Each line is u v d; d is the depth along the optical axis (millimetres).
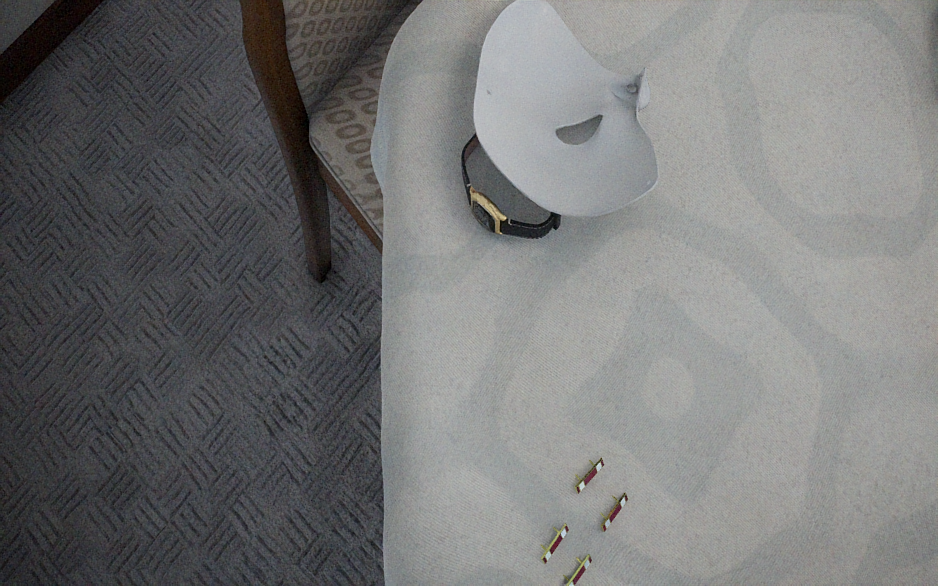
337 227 1683
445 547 729
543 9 877
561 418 769
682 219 827
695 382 780
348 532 1513
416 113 846
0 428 1560
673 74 874
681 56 881
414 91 853
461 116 850
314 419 1571
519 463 756
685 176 841
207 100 1764
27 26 1739
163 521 1515
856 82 874
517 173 790
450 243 811
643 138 808
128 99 1763
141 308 1630
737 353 788
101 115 1751
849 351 790
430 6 888
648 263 814
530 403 772
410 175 826
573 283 807
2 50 1720
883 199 836
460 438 758
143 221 1683
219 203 1696
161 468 1542
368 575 1491
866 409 774
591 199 794
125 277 1648
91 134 1738
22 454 1546
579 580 728
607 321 796
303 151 1262
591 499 748
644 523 743
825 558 735
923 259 818
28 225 1678
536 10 874
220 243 1671
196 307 1632
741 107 864
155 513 1518
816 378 782
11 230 1675
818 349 790
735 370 784
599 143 822
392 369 778
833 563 734
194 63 1789
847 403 776
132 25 1815
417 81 856
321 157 1231
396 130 848
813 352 789
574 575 722
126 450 1551
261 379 1592
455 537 732
